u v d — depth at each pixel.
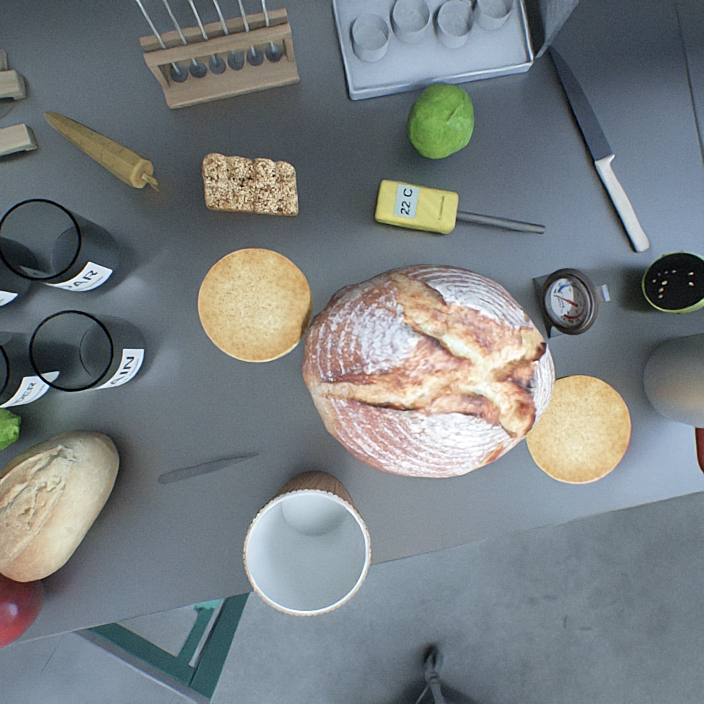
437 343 0.336
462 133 0.393
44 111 0.430
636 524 1.399
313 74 0.444
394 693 1.361
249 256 0.438
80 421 0.434
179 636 1.325
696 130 0.466
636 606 1.400
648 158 0.463
